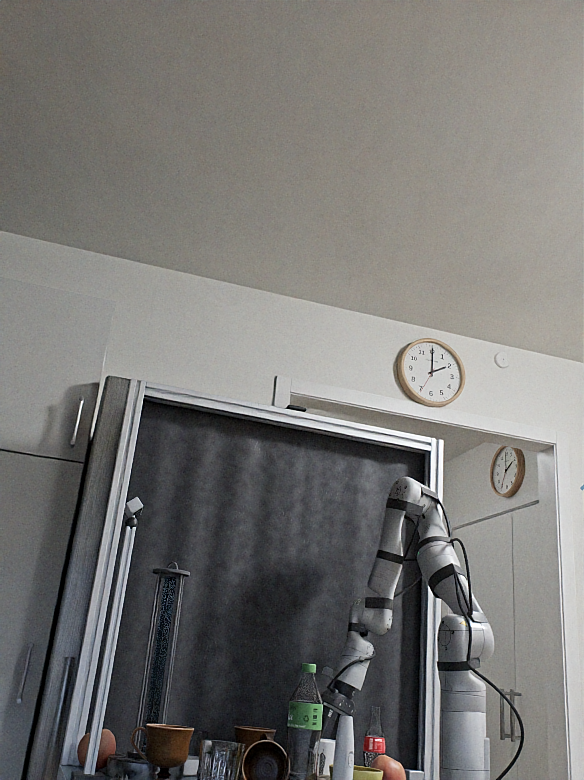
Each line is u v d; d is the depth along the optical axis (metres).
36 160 2.455
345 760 1.326
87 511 1.999
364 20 1.829
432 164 2.294
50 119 2.265
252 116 2.172
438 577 1.738
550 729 2.970
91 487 2.022
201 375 2.923
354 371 3.126
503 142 2.178
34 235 2.887
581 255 2.676
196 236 2.787
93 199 2.629
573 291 2.908
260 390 2.975
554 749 2.927
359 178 2.387
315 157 2.313
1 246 2.859
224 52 1.962
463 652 1.577
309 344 3.106
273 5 1.813
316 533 2.056
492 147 2.201
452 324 3.251
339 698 1.767
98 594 1.785
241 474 2.039
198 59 1.992
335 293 3.091
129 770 1.528
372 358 3.171
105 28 1.926
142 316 2.932
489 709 4.095
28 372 2.128
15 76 2.113
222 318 3.029
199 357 2.945
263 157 2.335
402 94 2.040
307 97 2.082
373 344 3.195
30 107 2.225
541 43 1.846
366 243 2.727
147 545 1.900
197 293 3.033
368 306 3.169
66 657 1.821
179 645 1.849
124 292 2.943
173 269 3.030
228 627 1.902
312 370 3.070
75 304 2.234
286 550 2.011
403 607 2.064
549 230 2.554
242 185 2.476
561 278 2.829
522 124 2.105
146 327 2.922
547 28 1.805
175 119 2.213
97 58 2.022
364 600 1.890
